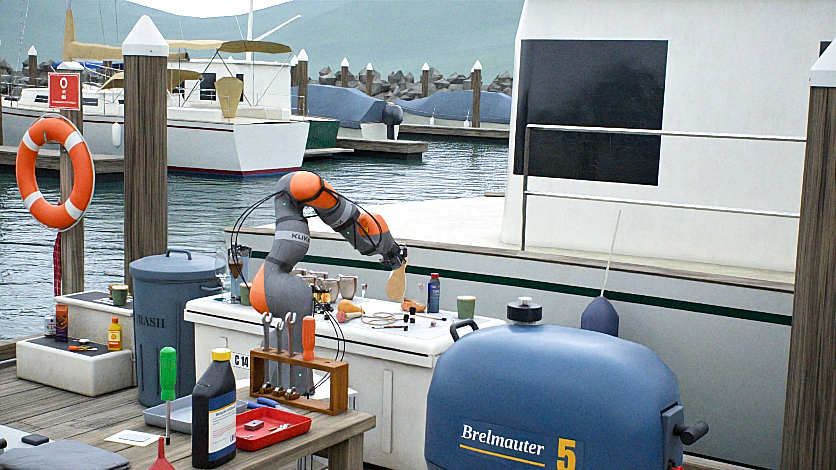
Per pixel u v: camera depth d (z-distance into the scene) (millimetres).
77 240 6326
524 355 1789
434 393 1880
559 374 1746
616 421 1703
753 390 5514
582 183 6252
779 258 5717
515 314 1941
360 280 6775
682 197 5959
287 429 2415
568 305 5923
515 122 6478
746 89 5734
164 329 5377
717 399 5663
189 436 2432
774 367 5379
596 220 6223
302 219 4278
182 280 5336
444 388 1858
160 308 5362
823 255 4308
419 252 6394
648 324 5678
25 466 2151
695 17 5848
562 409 1729
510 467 1778
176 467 2238
